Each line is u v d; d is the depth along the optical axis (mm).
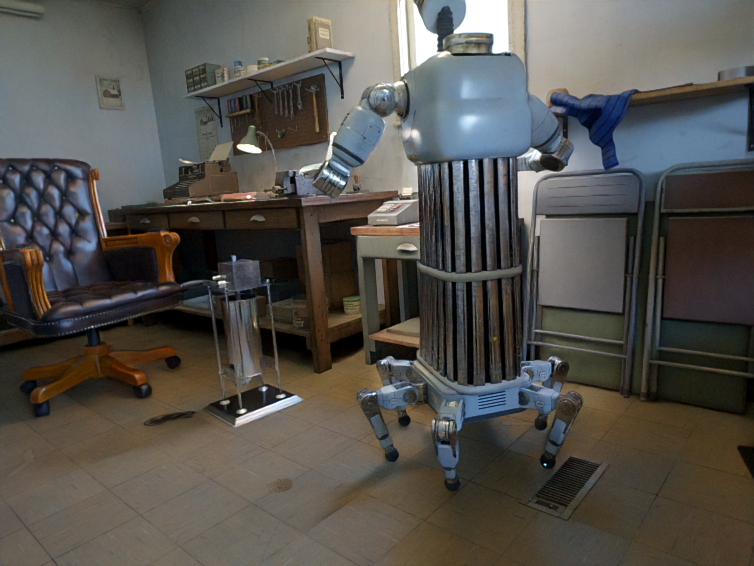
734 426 1773
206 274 3667
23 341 3642
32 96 3752
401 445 1808
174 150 4334
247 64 3508
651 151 2015
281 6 3193
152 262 2638
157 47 4209
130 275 2728
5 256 2344
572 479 1530
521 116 1387
